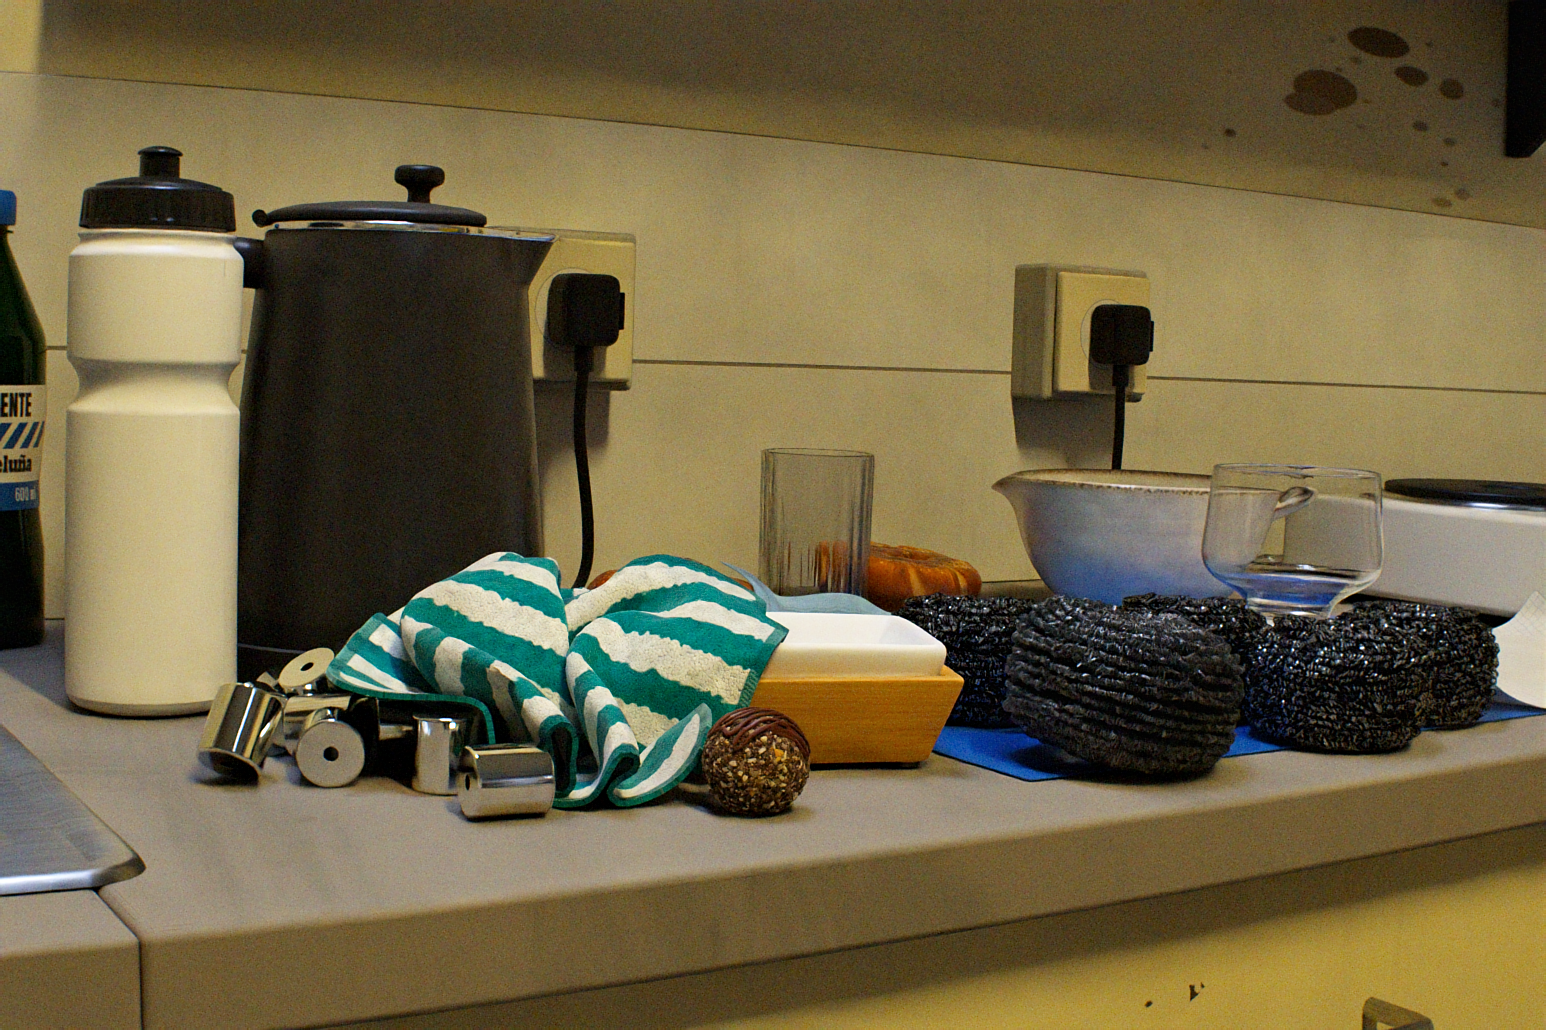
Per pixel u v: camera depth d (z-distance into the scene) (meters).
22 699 0.841
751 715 0.689
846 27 1.337
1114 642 0.756
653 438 1.272
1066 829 0.697
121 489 0.798
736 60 1.293
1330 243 1.596
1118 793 0.745
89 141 1.063
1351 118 1.614
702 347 1.286
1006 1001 0.719
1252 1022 0.793
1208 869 0.738
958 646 0.855
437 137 1.175
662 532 1.281
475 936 0.576
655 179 1.257
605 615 0.764
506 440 0.914
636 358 1.260
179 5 1.092
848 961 0.679
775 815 0.693
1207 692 0.759
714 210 1.282
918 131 1.376
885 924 0.657
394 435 0.878
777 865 0.632
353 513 0.874
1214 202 1.521
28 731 0.774
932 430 1.391
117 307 0.792
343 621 0.873
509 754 0.667
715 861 0.627
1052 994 0.731
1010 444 1.430
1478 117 1.705
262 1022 0.541
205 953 0.531
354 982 0.556
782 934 0.635
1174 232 1.501
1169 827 0.724
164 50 1.090
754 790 0.681
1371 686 0.819
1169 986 0.765
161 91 1.082
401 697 0.702
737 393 1.303
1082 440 1.467
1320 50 1.588
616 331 1.165
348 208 0.881
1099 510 1.178
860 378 1.355
